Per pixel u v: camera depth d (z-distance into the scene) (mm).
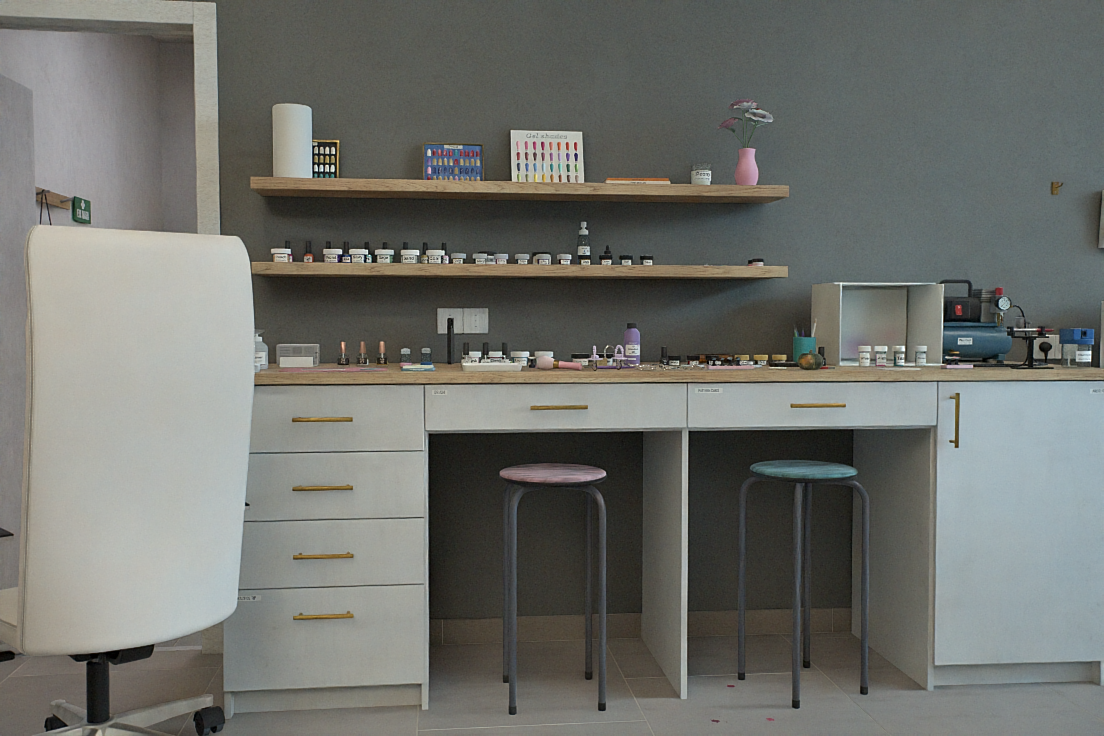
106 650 2167
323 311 3417
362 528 2865
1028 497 3081
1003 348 3488
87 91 5455
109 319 2100
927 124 3621
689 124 3527
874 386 3013
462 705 2957
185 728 2802
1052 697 3051
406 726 2808
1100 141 3694
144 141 6506
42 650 2143
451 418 2880
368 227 3421
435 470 3481
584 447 3534
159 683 3144
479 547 3508
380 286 3434
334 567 2861
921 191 3629
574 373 2901
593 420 2925
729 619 3607
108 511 2155
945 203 3640
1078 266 3705
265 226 3384
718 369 3034
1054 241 3691
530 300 3492
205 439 2266
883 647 3391
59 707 2694
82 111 5375
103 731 2475
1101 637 3125
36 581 2118
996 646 3089
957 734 2773
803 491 3628
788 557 3632
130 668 3279
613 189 3306
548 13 3457
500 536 3515
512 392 2896
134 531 2190
